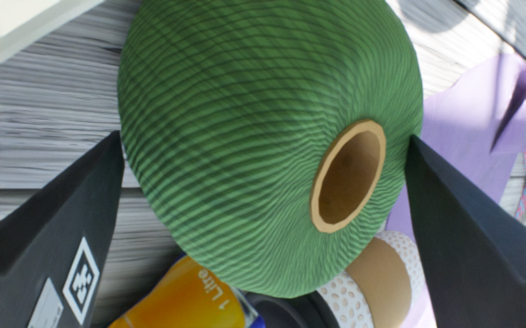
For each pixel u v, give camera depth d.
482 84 0.316
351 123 0.106
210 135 0.095
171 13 0.106
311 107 0.092
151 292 0.173
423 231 0.114
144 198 0.168
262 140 0.092
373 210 0.129
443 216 0.103
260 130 0.092
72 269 0.098
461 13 0.258
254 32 0.094
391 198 0.132
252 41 0.093
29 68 0.120
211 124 0.095
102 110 0.142
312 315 0.193
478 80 0.308
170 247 0.185
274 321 0.207
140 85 0.110
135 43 0.115
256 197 0.095
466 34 0.272
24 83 0.121
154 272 0.185
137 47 0.112
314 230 0.115
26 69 0.120
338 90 0.096
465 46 0.277
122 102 0.118
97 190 0.109
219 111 0.094
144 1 0.119
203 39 0.098
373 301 0.217
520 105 0.378
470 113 0.321
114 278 0.173
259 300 0.213
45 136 0.132
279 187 0.096
